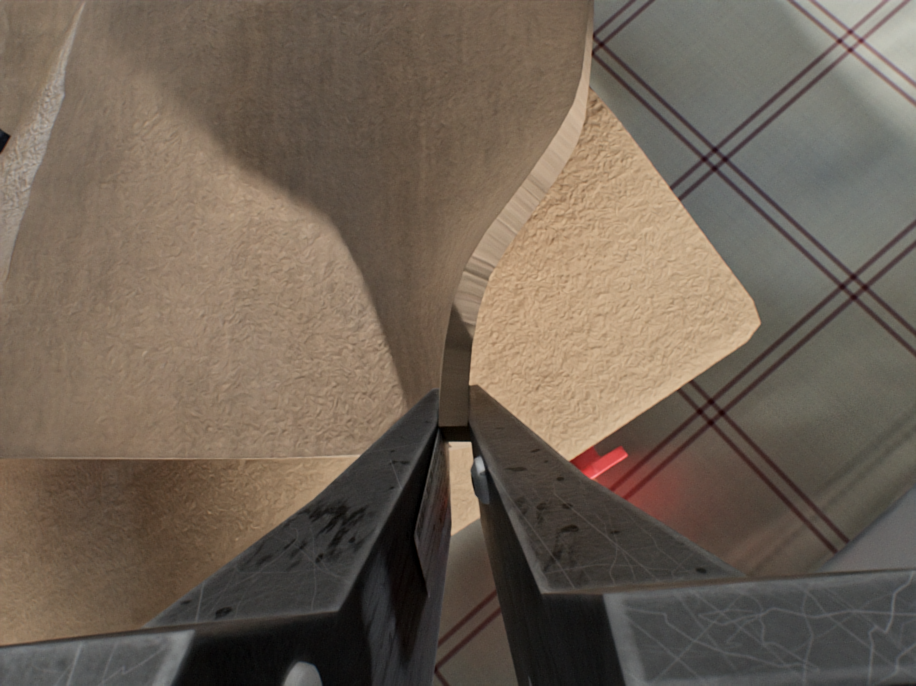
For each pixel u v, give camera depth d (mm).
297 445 129
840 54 173
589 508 67
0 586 168
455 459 145
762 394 161
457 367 96
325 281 135
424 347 126
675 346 136
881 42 172
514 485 73
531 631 65
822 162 169
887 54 172
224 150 140
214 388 131
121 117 146
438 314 121
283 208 137
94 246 137
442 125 129
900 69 171
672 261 136
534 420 139
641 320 136
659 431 162
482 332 141
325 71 139
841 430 157
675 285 136
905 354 159
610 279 137
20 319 133
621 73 179
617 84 179
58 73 158
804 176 169
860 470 155
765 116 173
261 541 68
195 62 146
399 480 78
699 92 176
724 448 160
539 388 138
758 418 160
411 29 135
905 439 155
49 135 151
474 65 127
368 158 136
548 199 140
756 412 160
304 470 154
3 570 169
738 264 167
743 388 162
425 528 84
